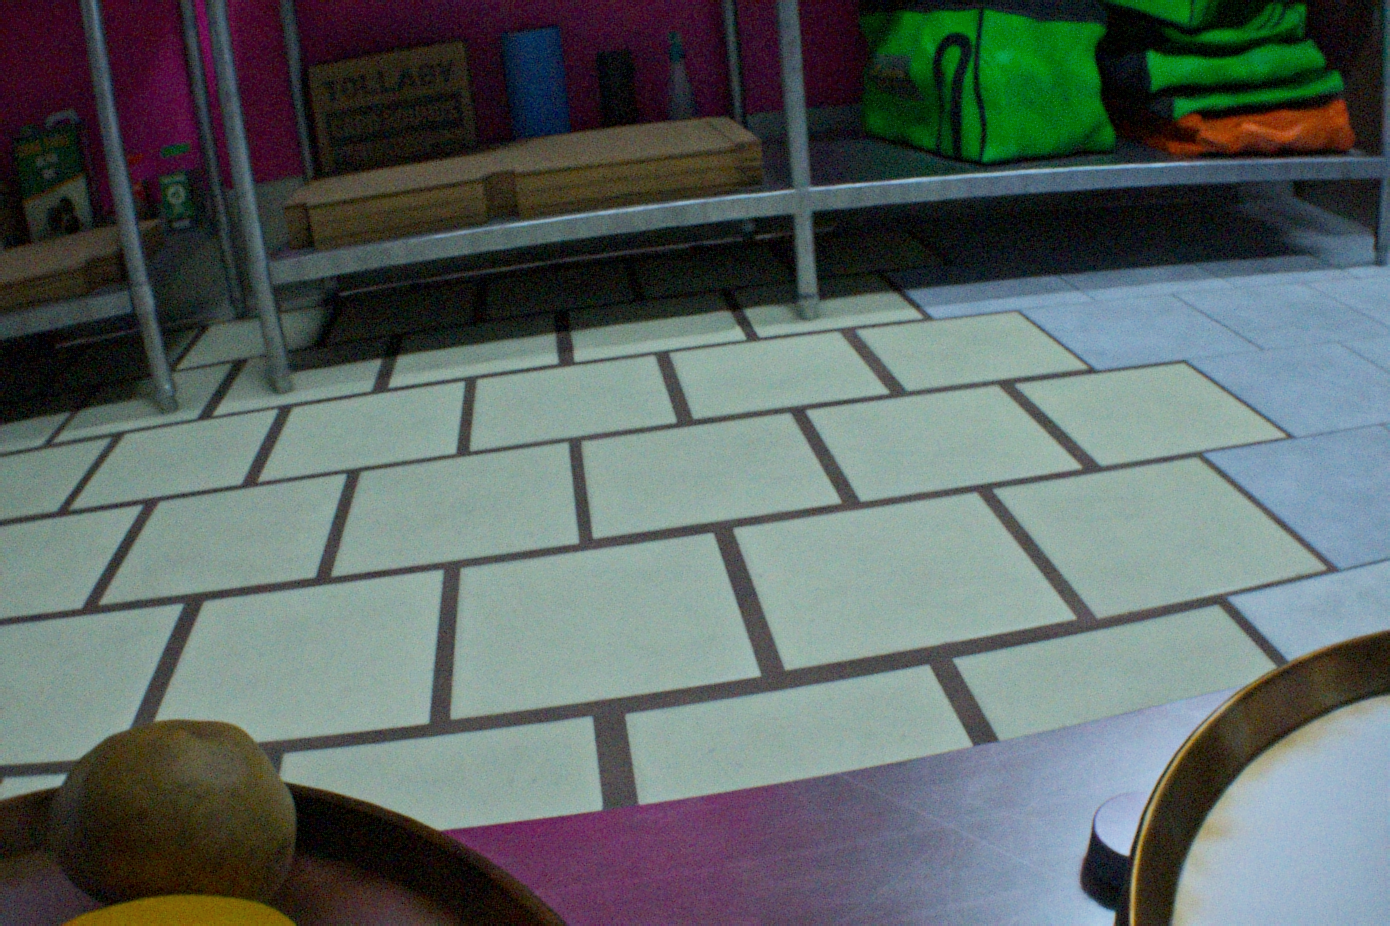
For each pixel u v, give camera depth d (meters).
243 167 1.825
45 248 2.094
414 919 0.341
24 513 1.636
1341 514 1.262
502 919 0.328
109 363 2.336
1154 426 1.541
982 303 2.093
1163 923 0.294
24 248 2.152
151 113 2.369
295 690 1.149
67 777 0.335
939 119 2.129
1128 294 2.086
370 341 2.229
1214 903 0.300
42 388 2.241
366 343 2.220
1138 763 0.469
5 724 1.111
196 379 2.146
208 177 2.379
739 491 1.478
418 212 1.931
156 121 2.378
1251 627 1.084
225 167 2.449
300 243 1.962
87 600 1.361
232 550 1.455
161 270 2.060
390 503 1.541
